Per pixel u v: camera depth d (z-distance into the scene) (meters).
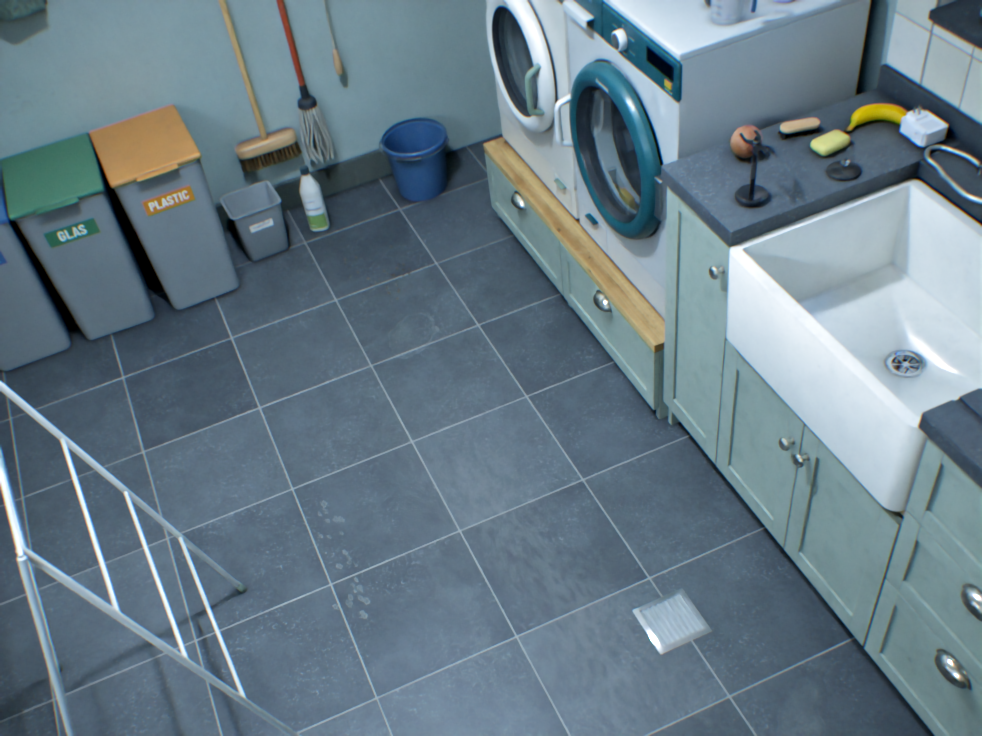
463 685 2.665
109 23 3.470
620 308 3.084
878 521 2.197
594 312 3.339
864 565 2.342
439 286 3.749
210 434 3.388
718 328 2.565
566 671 2.655
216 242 3.709
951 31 2.288
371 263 3.889
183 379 3.585
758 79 2.475
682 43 2.364
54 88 3.539
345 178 4.197
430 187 4.070
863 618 2.426
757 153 2.235
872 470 2.100
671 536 2.894
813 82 2.549
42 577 3.075
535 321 3.560
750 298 2.303
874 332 2.416
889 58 2.531
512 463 3.145
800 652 2.610
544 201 3.471
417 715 2.625
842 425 2.142
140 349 3.721
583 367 3.382
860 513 2.271
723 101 2.478
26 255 3.486
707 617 2.709
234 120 3.868
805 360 2.181
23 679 2.843
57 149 3.575
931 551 2.051
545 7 2.941
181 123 3.588
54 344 3.731
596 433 3.184
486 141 4.347
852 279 2.538
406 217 4.057
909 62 2.472
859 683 2.535
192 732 2.671
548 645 2.712
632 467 3.077
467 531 2.994
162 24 3.539
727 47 2.377
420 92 4.093
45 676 2.841
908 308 2.454
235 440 3.356
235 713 2.692
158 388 3.569
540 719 2.576
